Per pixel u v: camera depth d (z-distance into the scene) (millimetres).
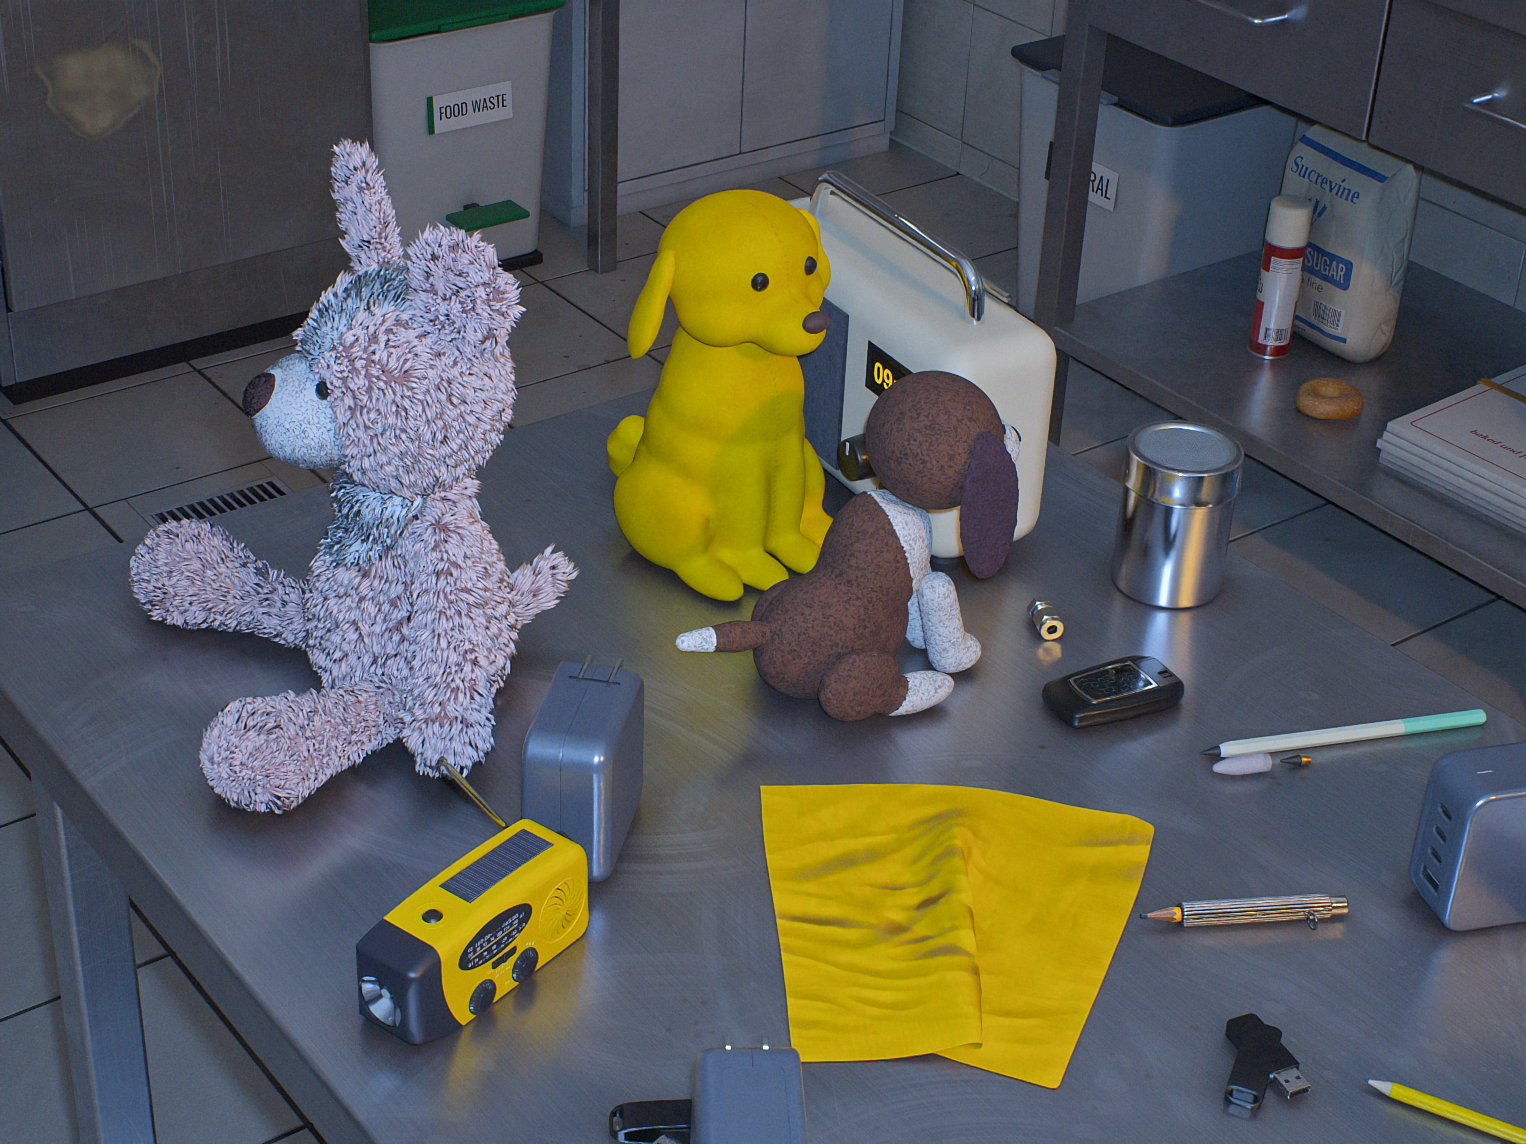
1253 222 3727
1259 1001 1191
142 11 3330
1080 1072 1143
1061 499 1607
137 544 1510
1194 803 1327
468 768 1294
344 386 1249
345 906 1223
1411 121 2752
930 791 1324
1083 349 3336
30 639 1415
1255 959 1218
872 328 1494
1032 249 3836
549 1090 1118
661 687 1400
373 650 1327
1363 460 3076
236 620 1407
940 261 1480
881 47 4416
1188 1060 1153
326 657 1364
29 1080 2383
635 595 1484
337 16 3512
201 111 3449
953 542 1495
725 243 1402
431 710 1284
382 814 1288
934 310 1481
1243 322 3408
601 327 3860
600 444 1644
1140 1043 1162
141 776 1308
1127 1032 1168
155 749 1329
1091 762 1355
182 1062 2413
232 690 1380
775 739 1361
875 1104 1119
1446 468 2992
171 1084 2387
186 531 1419
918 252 1555
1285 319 3282
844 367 1530
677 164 4252
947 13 4384
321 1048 1135
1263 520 3424
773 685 1380
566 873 1179
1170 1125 1116
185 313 3602
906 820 1301
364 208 1283
